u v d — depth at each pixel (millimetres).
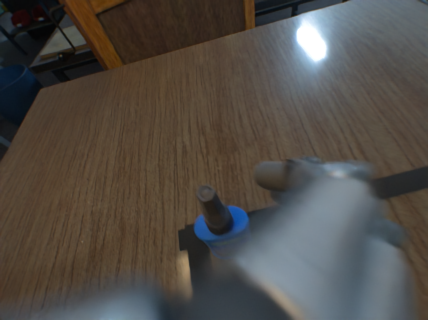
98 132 330
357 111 262
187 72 383
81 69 2335
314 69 323
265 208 212
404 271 55
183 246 205
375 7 395
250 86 328
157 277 193
